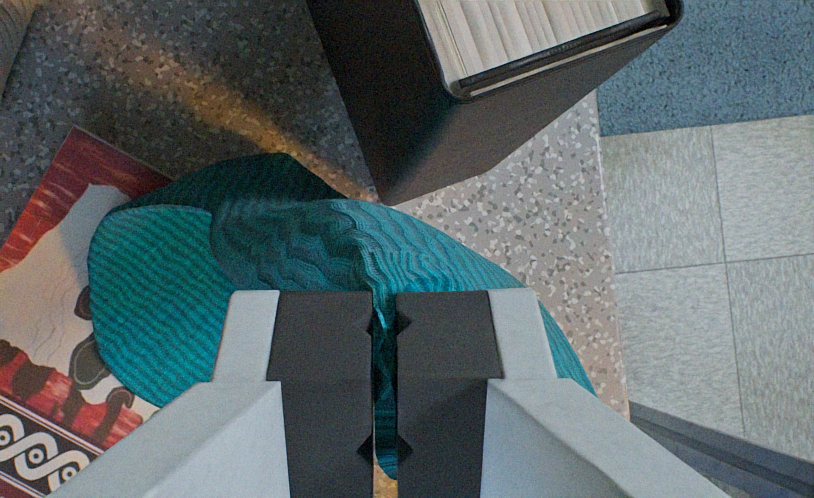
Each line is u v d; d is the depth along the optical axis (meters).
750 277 1.400
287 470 0.091
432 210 0.447
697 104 1.396
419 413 0.088
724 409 1.390
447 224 0.448
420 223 0.153
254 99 0.442
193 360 0.406
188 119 0.439
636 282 1.386
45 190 0.411
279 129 0.443
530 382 0.085
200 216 0.409
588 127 0.455
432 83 0.215
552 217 0.452
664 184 1.394
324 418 0.088
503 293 0.098
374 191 0.445
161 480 0.073
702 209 1.398
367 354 0.089
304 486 0.093
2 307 0.408
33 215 0.410
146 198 0.367
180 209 0.344
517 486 0.086
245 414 0.081
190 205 0.335
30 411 0.407
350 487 0.093
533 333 0.092
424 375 0.086
